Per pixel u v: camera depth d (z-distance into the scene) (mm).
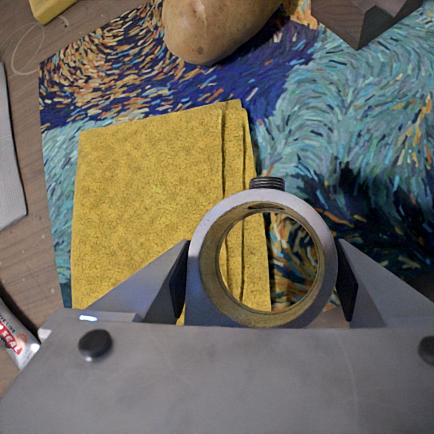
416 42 228
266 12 230
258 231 216
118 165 248
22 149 308
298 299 208
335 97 234
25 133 312
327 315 205
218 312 117
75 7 345
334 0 214
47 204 282
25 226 284
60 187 278
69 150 285
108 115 282
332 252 110
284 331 54
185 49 225
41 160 297
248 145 233
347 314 105
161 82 275
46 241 273
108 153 253
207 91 260
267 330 54
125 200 239
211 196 222
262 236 215
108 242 235
